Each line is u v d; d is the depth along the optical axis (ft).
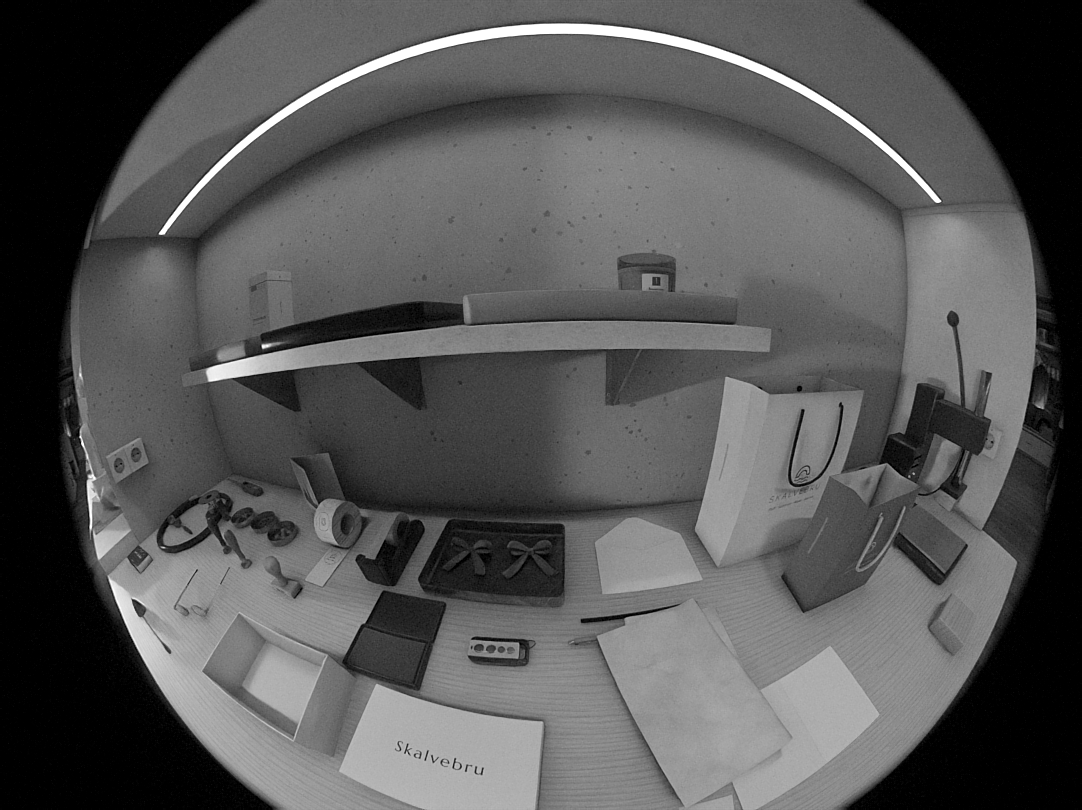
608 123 1.137
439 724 0.477
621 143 1.180
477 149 1.181
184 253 0.941
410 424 1.648
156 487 0.746
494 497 1.804
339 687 0.490
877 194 1.082
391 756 0.303
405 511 1.760
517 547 1.410
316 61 0.340
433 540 1.515
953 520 0.681
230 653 0.316
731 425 1.248
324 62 0.374
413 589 1.143
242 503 1.438
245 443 1.710
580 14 0.456
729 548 1.188
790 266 1.365
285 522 1.349
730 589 1.076
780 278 1.392
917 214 0.889
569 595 1.176
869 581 0.769
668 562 1.302
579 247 1.370
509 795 0.257
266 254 1.256
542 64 0.802
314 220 1.231
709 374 1.574
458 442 1.684
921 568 0.601
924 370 1.250
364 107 0.833
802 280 1.387
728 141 1.132
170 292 0.894
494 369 1.556
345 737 0.328
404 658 0.738
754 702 0.463
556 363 1.550
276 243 1.242
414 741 0.388
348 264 1.345
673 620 0.938
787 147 1.092
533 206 1.300
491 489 1.785
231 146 0.483
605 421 1.652
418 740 0.396
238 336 1.419
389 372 1.261
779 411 0.974
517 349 0.772
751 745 0.311
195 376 0.754
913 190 0.704
